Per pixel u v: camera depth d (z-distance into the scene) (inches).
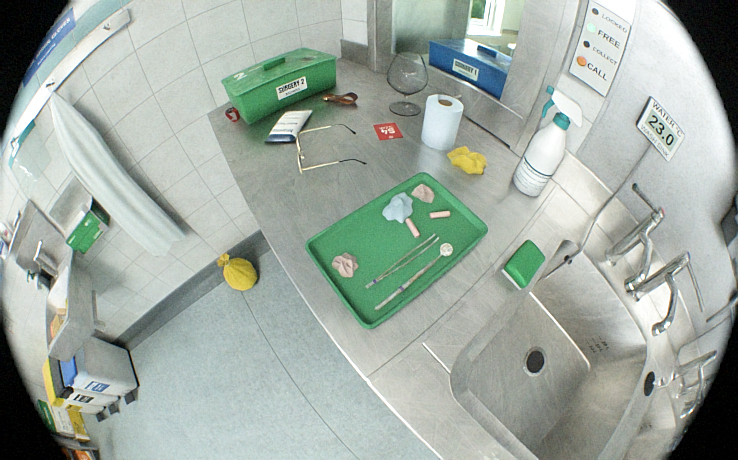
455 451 9.42
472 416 10.55
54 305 14.28
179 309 47.75
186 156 30.96
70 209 16.69
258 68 25.80
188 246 42.53
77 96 9.79
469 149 22.09
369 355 13.03
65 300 15.54
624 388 9.52
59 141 9.62
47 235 12.77
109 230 25.64
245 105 23.11
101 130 16.45
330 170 20.64
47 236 12.80
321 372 42.27
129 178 23.14
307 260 16.30
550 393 17.52
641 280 8.29
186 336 44.29
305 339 45.82
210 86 26.15
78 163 14.09
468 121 24.81
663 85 4.66
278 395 39.26
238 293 50.79
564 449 10.26
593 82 10.67
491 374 19.93
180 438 29.45
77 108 10.83
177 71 20.77
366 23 27.43
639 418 5.78
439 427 10.44
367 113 25.37
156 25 13.33
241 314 48.19
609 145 12.94
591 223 17.36
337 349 44.82
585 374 17.61
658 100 5.95
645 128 8.13
